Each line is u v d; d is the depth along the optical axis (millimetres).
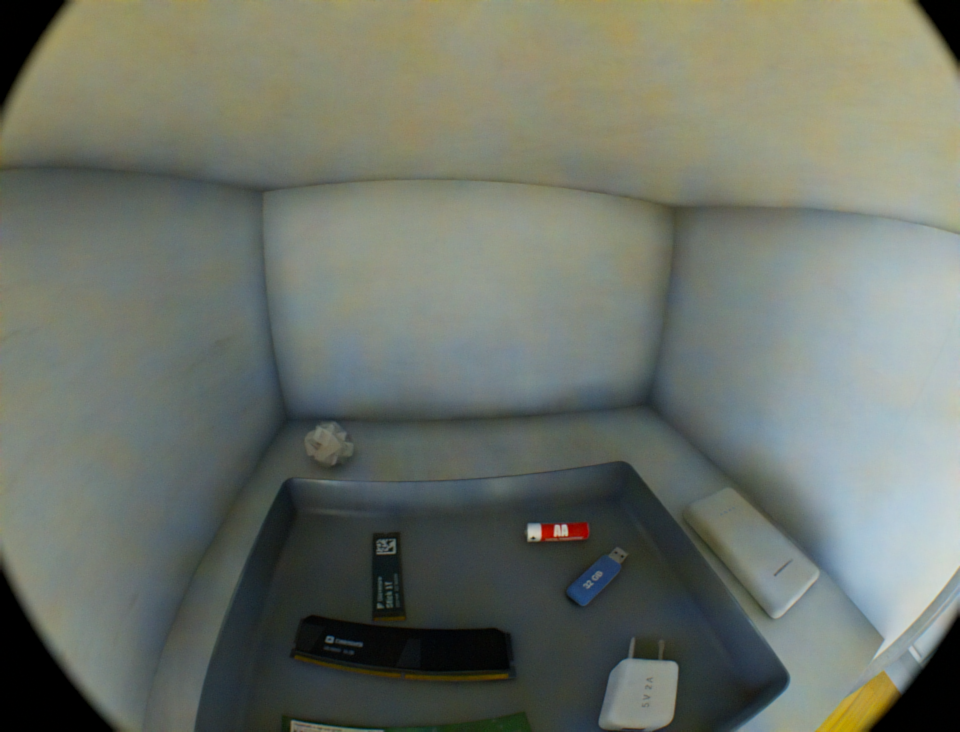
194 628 97
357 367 374
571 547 221
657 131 132
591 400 439
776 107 69
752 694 67
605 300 399
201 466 188
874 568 81
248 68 63
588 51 73
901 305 103
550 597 178
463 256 357
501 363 401
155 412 143
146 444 129
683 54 62
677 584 172
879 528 93
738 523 203
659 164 191
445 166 260
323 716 78
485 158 231
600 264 384
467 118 144
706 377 338
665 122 118
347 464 309
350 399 384
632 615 156
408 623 154
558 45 72
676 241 383
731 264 292
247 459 264
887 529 84
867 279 134
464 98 118
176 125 79
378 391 386
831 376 173
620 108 114
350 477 291
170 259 161
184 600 112
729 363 301
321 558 192
